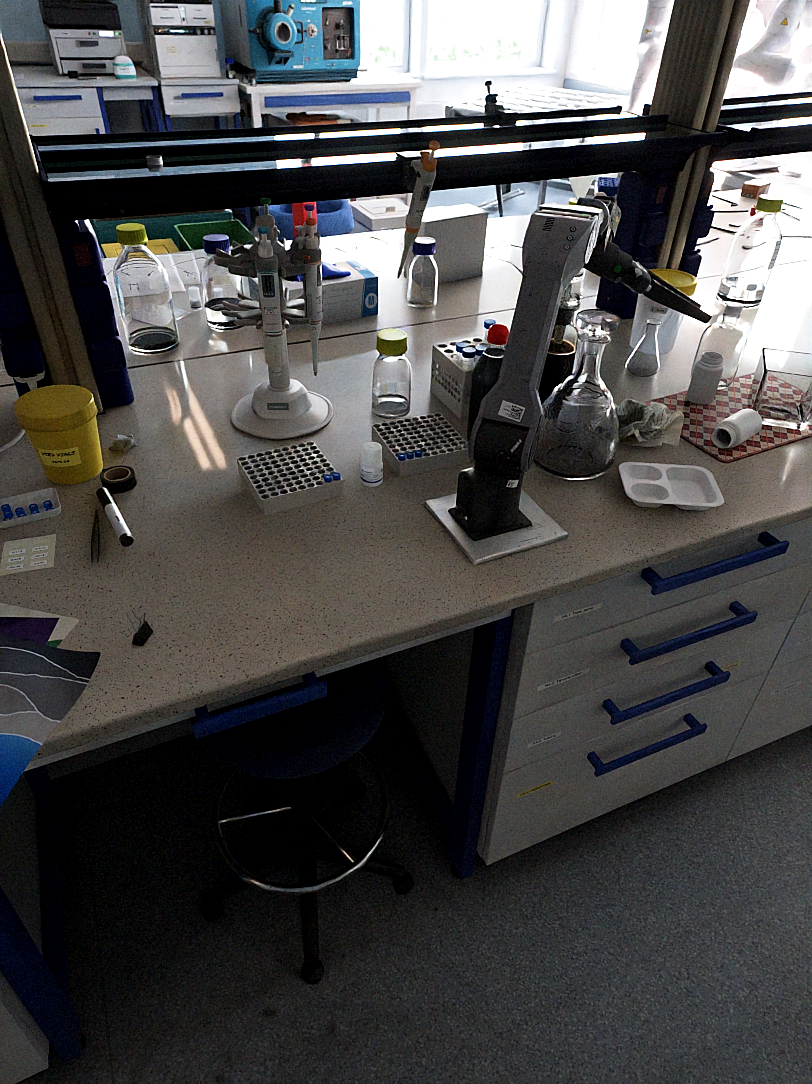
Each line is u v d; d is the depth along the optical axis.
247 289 1.780
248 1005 1.375
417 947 1.458
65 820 1.656
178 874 1.563
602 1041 1.344
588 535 1.039
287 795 1.712
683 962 1.451
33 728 0.761
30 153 1.034
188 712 0.868
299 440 1.228
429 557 0.993
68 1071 1.297
